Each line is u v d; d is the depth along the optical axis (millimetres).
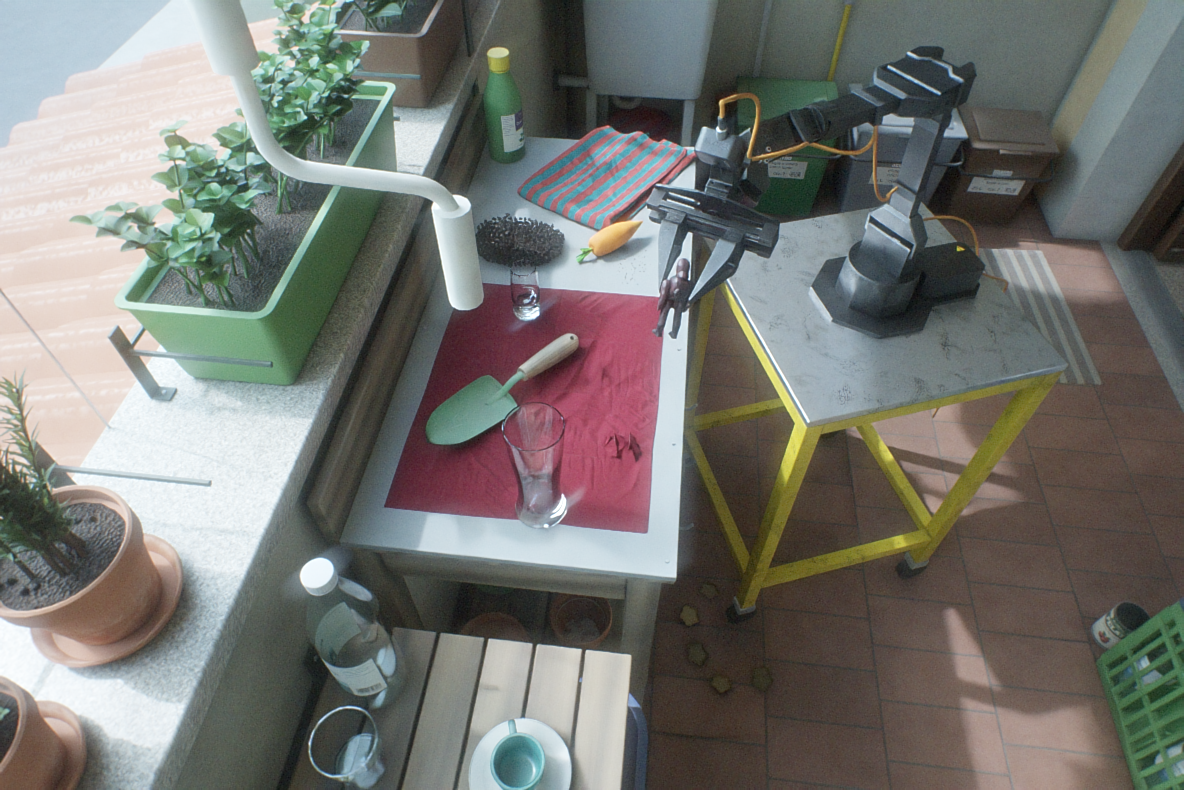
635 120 2889
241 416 914
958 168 2576
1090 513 1979
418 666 980
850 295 1319
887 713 1656
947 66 1005
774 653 1741
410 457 1057
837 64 2726
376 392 1062
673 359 1177
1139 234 2593
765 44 2702
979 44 2618
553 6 2441
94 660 713
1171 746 1540
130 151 2532
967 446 2117
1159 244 2602
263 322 838
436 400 1123
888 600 1824
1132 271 2583
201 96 2753
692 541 1926
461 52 1502
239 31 426
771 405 1947
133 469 864
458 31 1497
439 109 1364
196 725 713
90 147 2744
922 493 2018
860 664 1725
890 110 978
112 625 702
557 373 1157
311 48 1006
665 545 970
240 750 832
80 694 703
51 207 2470
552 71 2537
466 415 1084
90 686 708
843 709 1661
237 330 853
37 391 1665
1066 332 2396
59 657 710
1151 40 2248
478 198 1443
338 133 1091
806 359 1268
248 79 452
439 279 1295
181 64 3013
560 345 1151
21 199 2517
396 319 1118
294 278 890
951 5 2534
